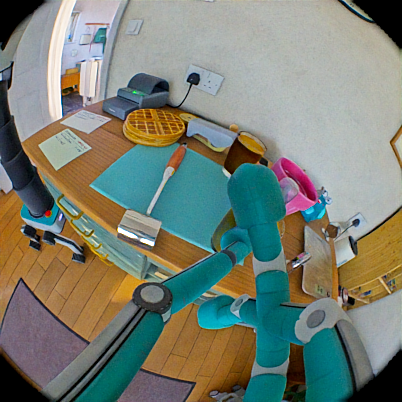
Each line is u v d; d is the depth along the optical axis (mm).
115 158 316
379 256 408
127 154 336
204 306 86
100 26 1301
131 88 426
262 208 54
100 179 272
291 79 364
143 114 400
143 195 289
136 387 384
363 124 314
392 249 327
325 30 146
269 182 55
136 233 194
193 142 462
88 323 593
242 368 664
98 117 382
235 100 506
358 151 393
